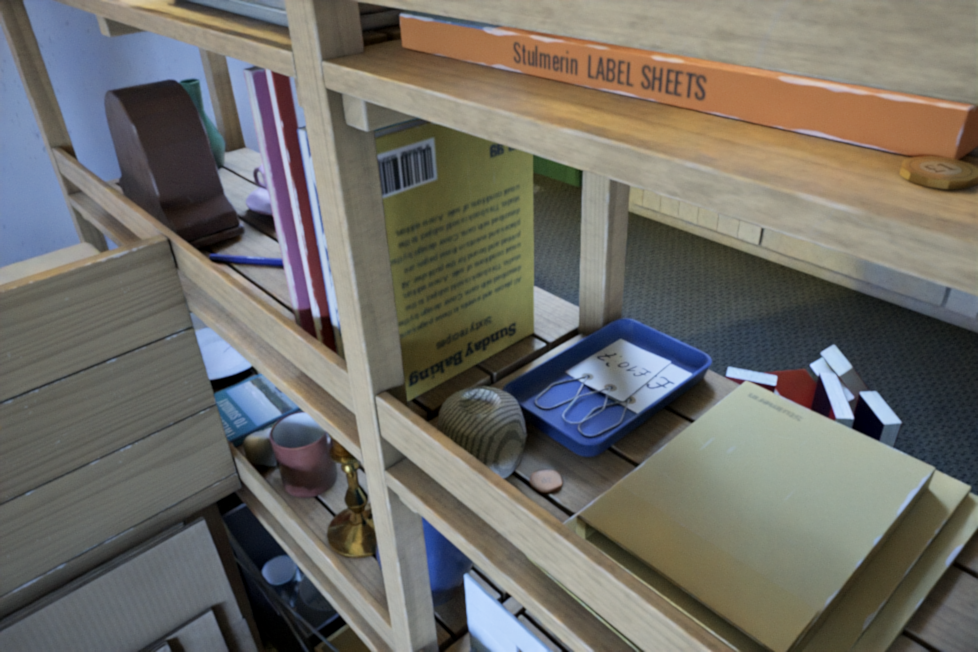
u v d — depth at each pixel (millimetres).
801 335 2556
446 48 418
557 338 751
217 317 811
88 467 845
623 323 737
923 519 511
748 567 454
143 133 901
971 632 455
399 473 592
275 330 668
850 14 208
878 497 503
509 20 307
